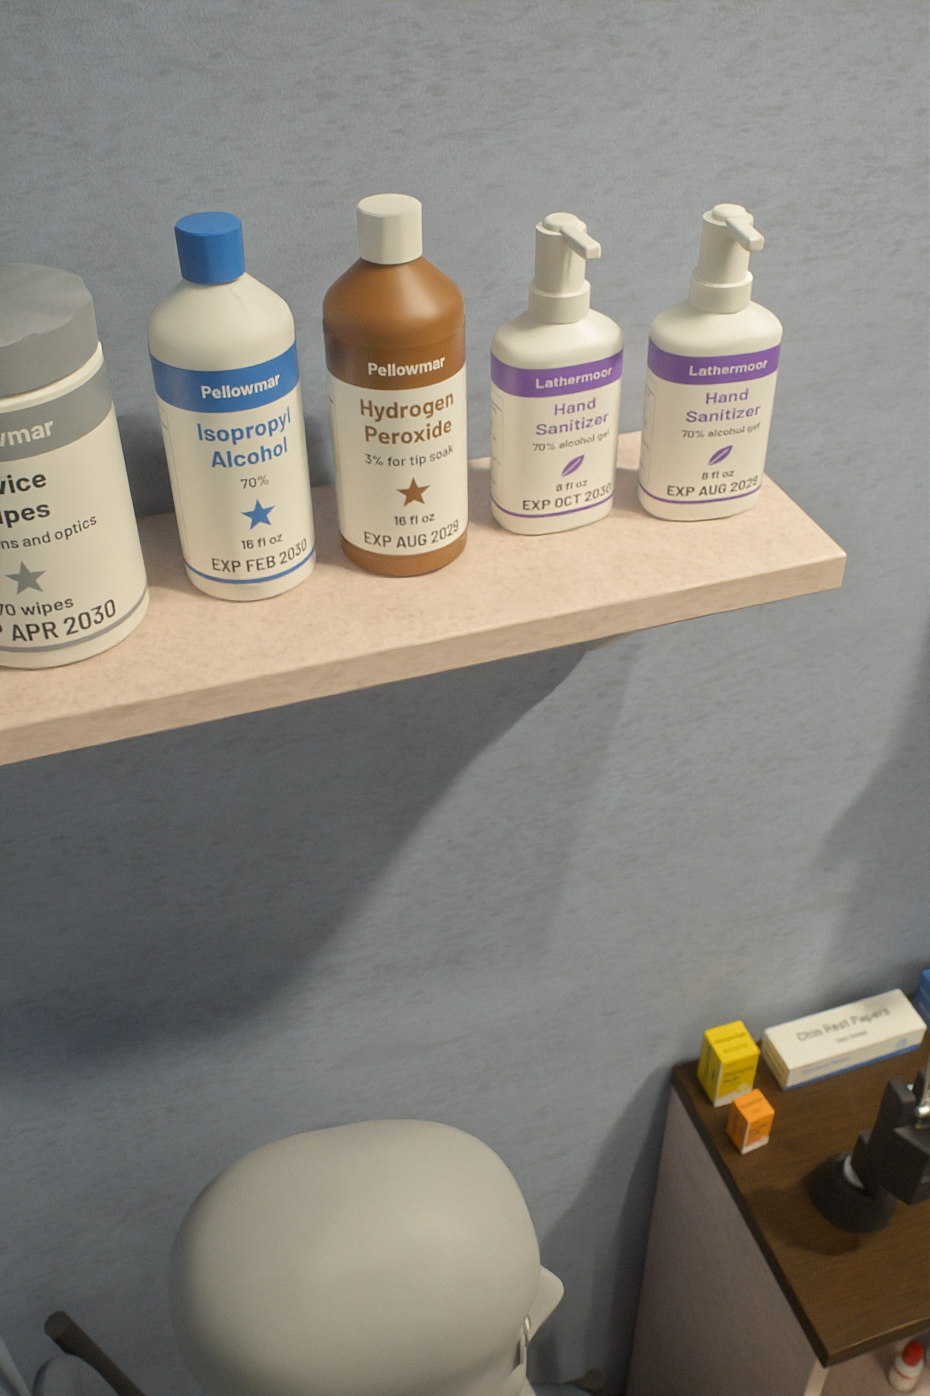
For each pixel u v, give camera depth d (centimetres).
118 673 62.3
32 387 54.3
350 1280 63.5
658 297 75.5
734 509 72.1
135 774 83.9
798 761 104.1
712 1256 124.5
